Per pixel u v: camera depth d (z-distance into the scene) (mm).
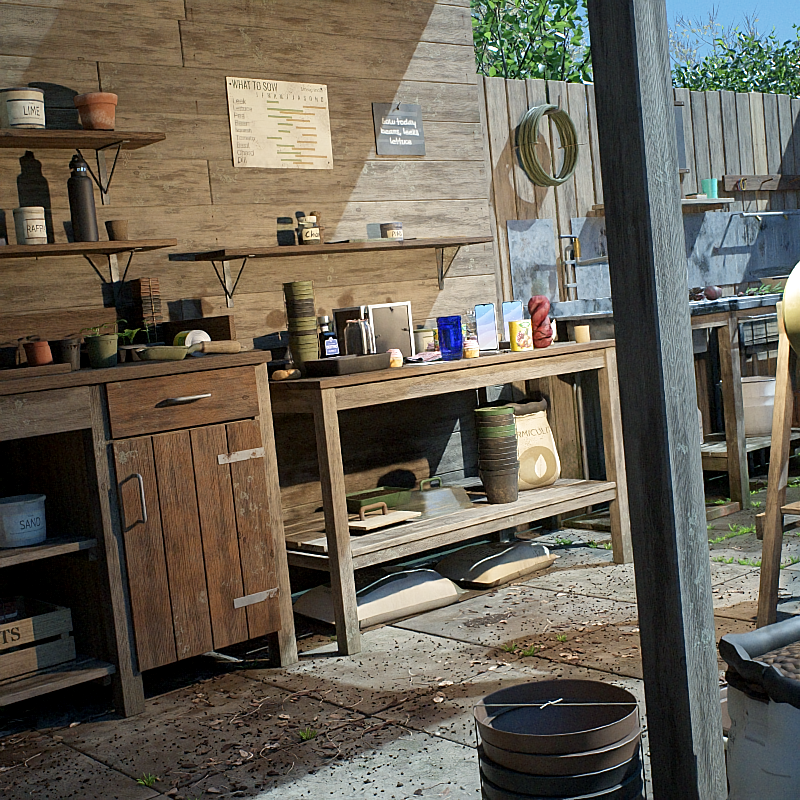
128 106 3792
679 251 1780
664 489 1774
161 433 3189
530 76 7991
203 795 2550
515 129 5048
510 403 4222
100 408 3066
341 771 2608
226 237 4024
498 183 4983
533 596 3959
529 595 3977
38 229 3450
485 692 3037
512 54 7473
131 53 3799
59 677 3046
